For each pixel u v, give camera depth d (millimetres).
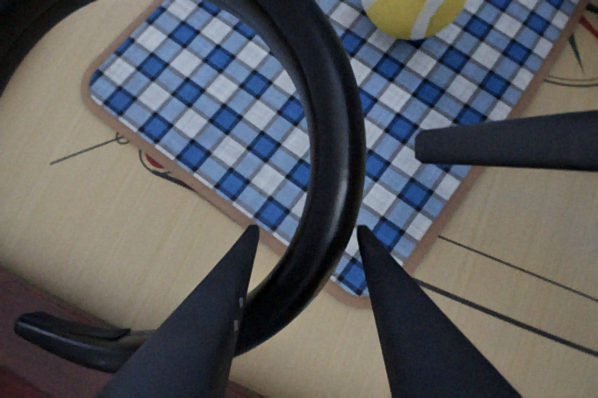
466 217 274
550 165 74
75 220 274
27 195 278
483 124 79
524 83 296
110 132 290
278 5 130
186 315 102
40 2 145
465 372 83
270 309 132
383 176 278
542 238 271
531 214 275
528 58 301
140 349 91
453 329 97
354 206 133
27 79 301
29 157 285
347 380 249
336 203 130
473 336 255
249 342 134
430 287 263
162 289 263
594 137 69
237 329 110
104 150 286
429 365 85
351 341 255
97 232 272
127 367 85
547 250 269
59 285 263
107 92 294
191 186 277
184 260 267
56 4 153
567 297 261
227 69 299
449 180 278
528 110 294
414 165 280
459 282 264
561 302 260
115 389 79
